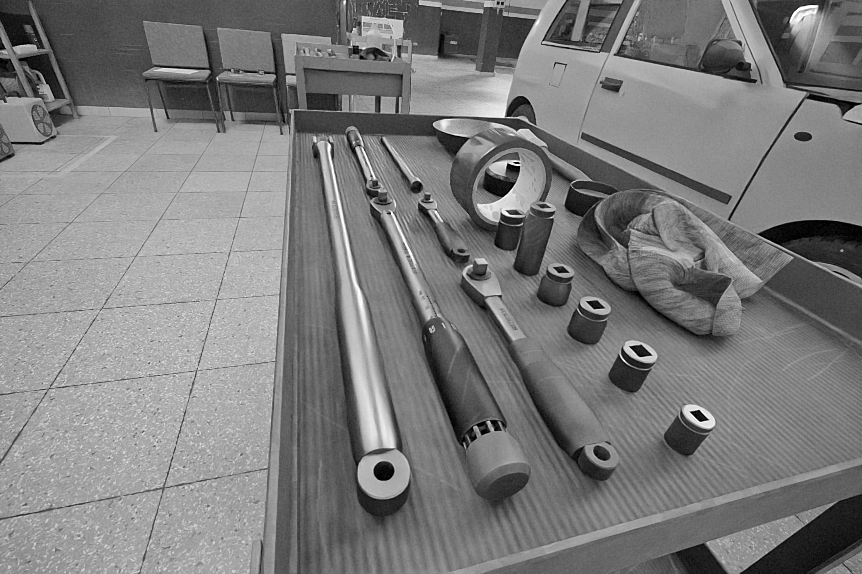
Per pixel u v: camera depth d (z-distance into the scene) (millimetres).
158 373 1259
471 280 321
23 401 1136
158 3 3389
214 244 1950
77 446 1038
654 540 157
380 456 181
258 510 944
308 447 203
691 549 490
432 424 220
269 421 1148
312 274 335
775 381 273
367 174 517
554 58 2605
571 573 154
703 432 207
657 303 317
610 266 353
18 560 826
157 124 3645
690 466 212
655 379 265
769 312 346
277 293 1661
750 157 1474
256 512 940
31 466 986
